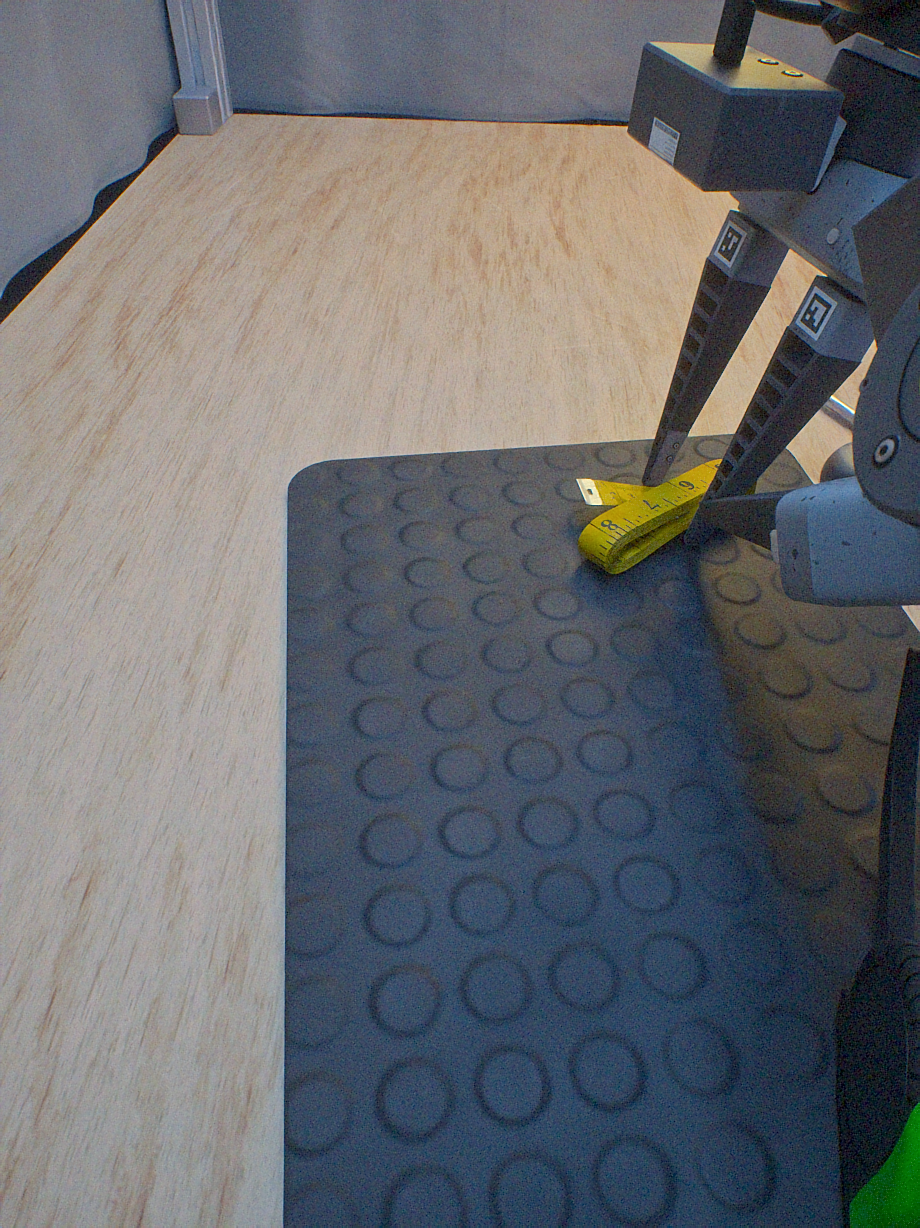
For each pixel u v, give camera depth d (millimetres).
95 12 753
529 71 944
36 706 371
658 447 459
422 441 519
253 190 812
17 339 601
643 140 342
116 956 295
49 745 357
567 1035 275
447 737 358
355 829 327
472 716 366
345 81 972
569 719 365
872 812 335
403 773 345
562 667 386
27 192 675
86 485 483
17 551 443
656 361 593
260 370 576
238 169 853
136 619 409
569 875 314
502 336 615
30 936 300
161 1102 263
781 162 310
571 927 300
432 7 915
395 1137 254
